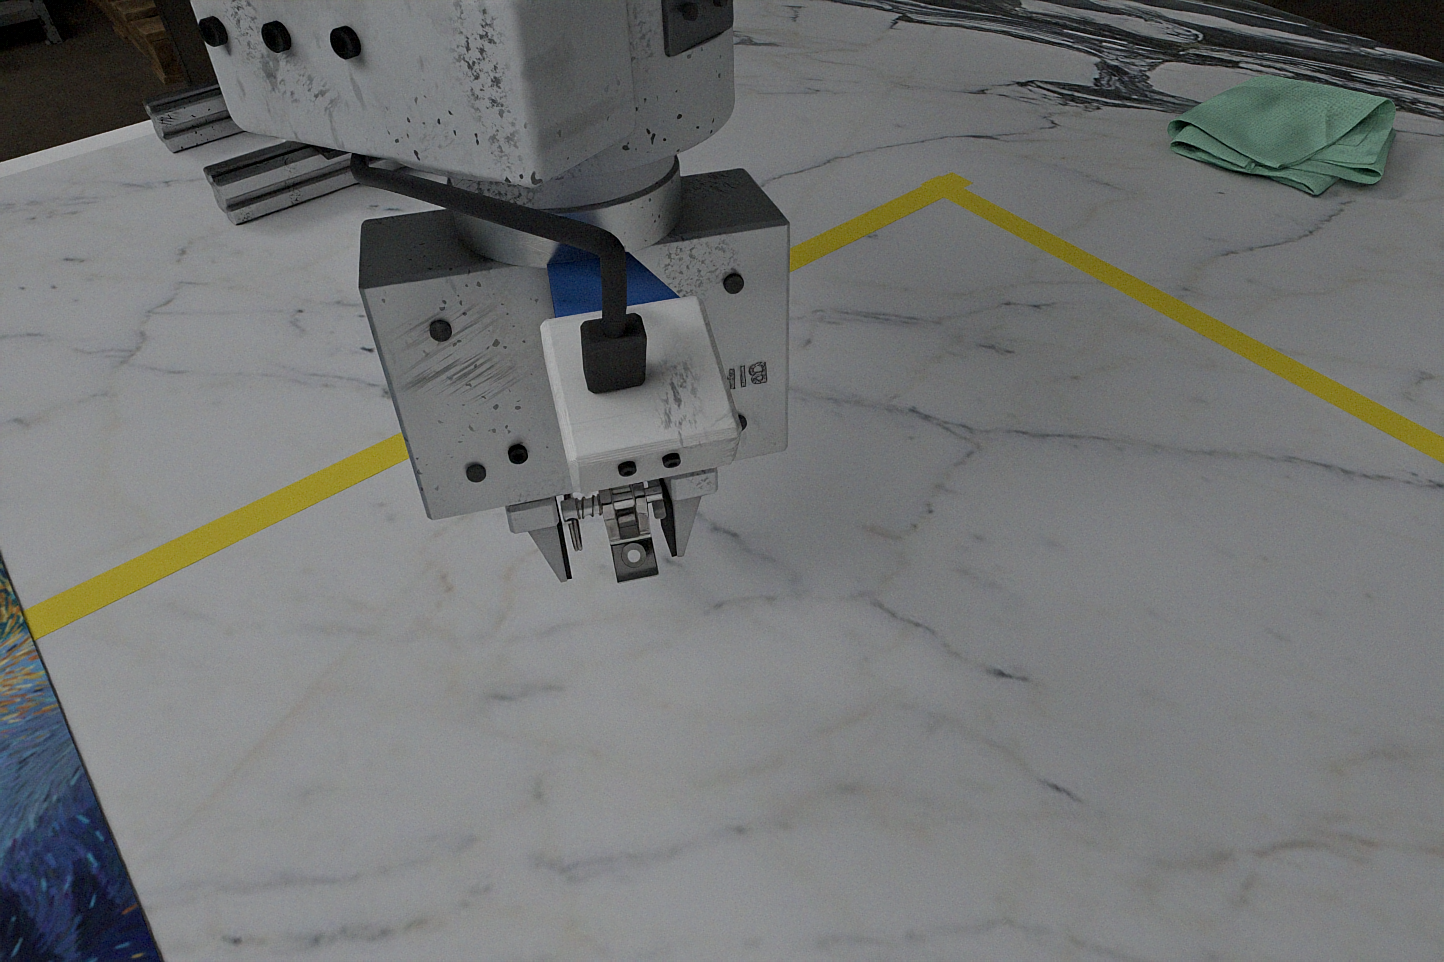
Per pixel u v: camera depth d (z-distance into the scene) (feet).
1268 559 1.462
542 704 1.283
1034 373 1.756
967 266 1.988
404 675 1.312
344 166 2.166
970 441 1.633
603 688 1.300
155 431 1.636
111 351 1.781
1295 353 1.801
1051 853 1.150
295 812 1.178
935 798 1.196
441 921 1.092
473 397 0.922
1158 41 2.770
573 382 0.646
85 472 1.569
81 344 1.794
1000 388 1.727
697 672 1.318
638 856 1.144
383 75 0.645
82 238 2.036
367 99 0.665
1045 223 2.103
